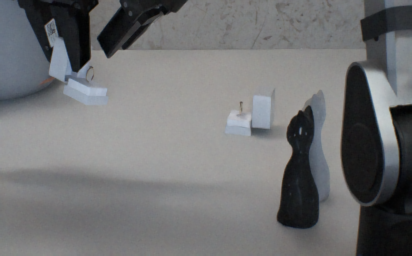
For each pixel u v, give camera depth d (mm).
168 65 1460
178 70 1429
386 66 553
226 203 898
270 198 913
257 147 1071
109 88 1311
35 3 915
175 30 1568
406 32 552
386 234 559
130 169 984
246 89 1328
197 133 1117
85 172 970
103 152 1036
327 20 1607
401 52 551
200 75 1402
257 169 996
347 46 1625
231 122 1118
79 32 927
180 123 1156
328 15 1605
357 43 1627
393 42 549
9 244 782
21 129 1107
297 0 1590
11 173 956
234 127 1115
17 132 1095
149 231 825
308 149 832
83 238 804
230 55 1544
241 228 838
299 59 1530
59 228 822
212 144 1077
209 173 980
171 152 1044
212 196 915
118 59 1491
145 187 934
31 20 944
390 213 555
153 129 1127
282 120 1181
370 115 544
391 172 533
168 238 812
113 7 1541
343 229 839
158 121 1161
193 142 1082
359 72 555
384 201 550
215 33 1581
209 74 1410
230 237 818
